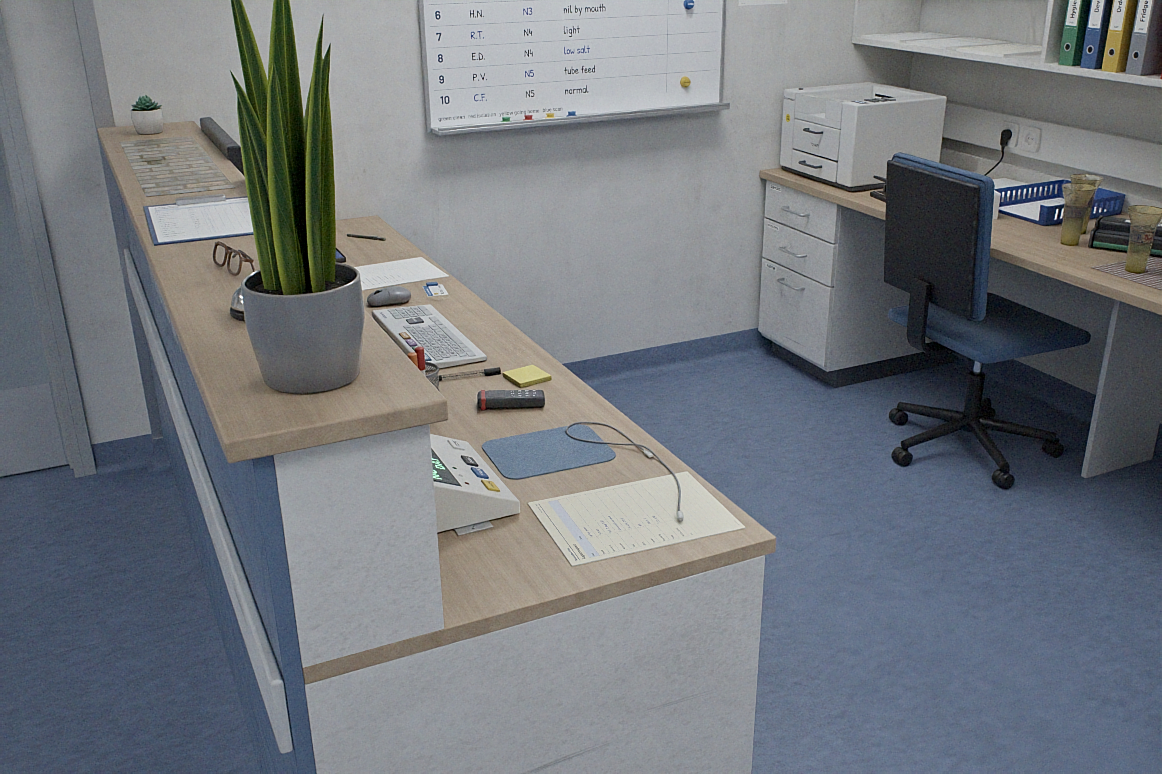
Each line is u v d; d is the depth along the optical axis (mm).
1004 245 3252
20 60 3095
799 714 2481
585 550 1705
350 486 1383
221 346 1553
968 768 2320
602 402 2228
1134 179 3507
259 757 2144
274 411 1347
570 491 1885
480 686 1587
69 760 2365
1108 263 3077
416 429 1395
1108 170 3588
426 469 1422
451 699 1573
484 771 1648
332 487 1373
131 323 3455
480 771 1645
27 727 2463
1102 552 3097
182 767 2342
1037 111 3863
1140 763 2330
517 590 1609
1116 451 3521
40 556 3124
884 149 3869
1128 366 3395
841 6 4142
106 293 3415
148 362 3494
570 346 4154
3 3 3030
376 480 1396
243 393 1399
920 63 4335
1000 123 3961
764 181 4271
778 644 2719
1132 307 3304
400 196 3661
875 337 4167
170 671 2642
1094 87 3635
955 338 3383
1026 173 3929
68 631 2794
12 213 3299
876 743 2392
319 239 1352
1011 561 3058
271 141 1271
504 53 3627
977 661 2651
